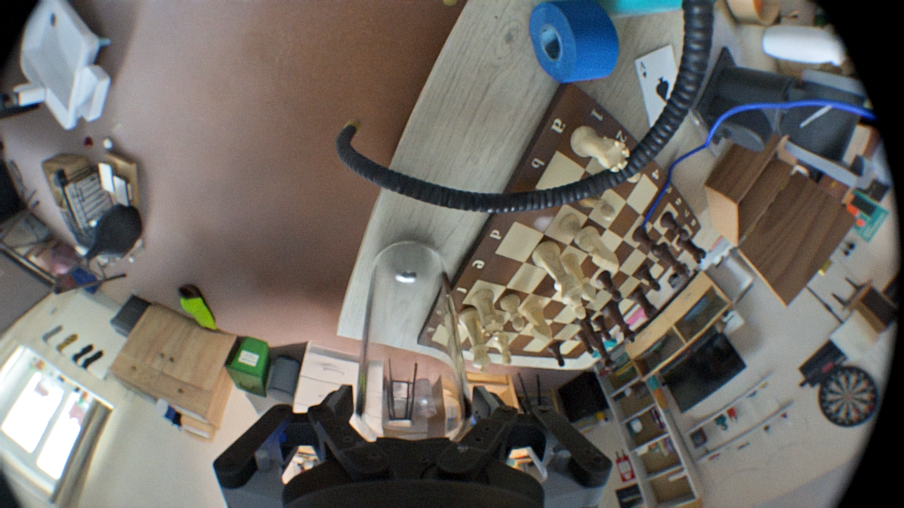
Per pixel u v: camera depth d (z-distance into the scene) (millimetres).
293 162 856
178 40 408
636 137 185
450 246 265
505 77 159
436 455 76
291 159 847
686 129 169
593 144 159
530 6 117
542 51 133
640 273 293
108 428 652
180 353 1163
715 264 1336
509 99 171
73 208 482
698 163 195
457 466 60
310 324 1493
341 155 220
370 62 656
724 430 896
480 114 180
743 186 155
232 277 1198
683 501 862
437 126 185
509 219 232
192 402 1011
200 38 440
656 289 265
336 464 66
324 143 827
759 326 939
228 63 544
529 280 288
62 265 678
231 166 813
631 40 121
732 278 1157
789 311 692
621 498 1511
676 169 204
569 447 70
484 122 184
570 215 228
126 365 840
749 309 1065
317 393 1346
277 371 1610
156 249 996
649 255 279
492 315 261
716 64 101
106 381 829
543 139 182
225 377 1364
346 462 61
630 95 157
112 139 530
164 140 647
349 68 660
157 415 987
